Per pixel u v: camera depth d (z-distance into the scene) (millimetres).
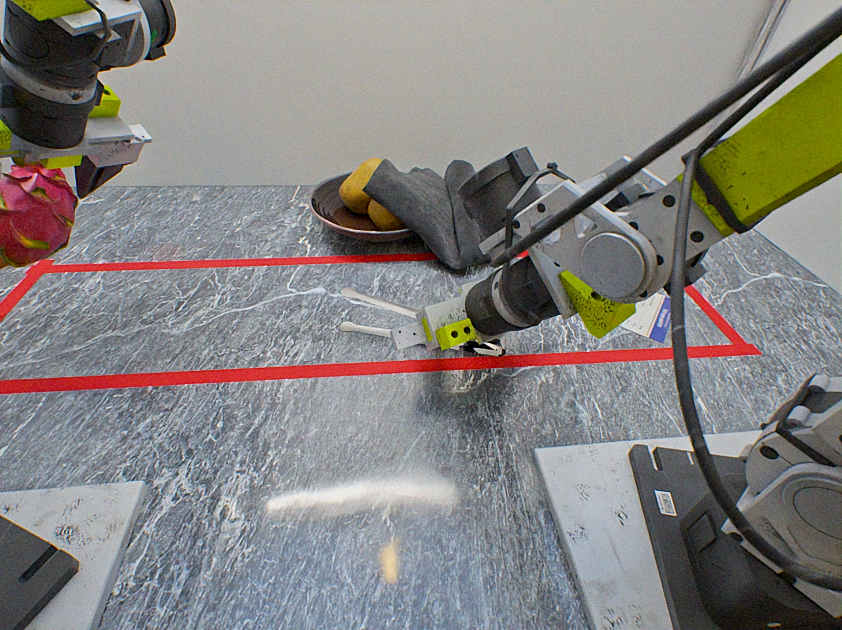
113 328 530
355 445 427
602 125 830
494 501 392
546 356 530
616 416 469
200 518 369
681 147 879
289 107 745
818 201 681
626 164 140
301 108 749
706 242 233
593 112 812
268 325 547
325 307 578
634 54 755
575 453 417
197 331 533
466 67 737
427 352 526
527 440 441
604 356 535
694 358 540
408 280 630
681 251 186
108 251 647
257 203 778
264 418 445
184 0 636
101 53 331
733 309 617
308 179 831
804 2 691
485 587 341
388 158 823
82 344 508
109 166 461
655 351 546
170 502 378
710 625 309
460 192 362
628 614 320
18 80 335
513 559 357
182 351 508
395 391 479
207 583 334
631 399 487
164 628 312
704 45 759
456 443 434
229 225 718
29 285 581
